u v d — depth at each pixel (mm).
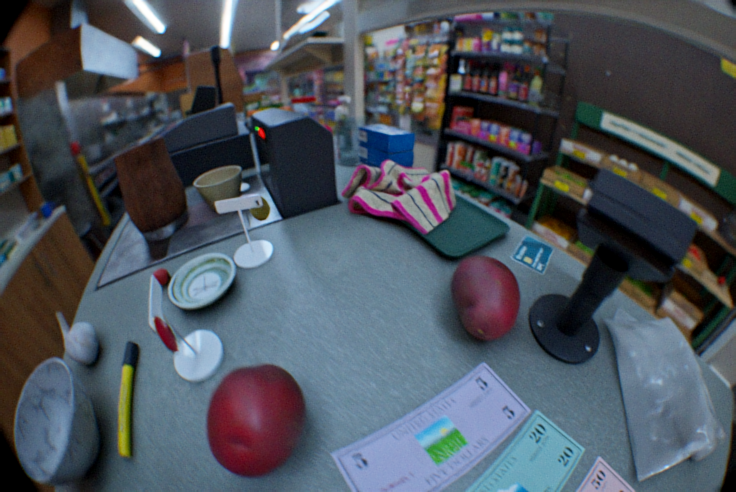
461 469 124
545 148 1952
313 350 214
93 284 239
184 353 186
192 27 3572
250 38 6388
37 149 707
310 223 394
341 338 226
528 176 2225
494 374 190
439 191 388
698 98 549
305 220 402
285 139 340
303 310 252
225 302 252
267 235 365
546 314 235
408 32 2006
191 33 3954
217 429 97
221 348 199
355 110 767
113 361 155
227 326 226
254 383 122
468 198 480
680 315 824
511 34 1265
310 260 320
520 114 2034
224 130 554
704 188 735
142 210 298
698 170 732
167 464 97
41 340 351
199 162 539
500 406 164
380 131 469
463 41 1606
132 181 271
